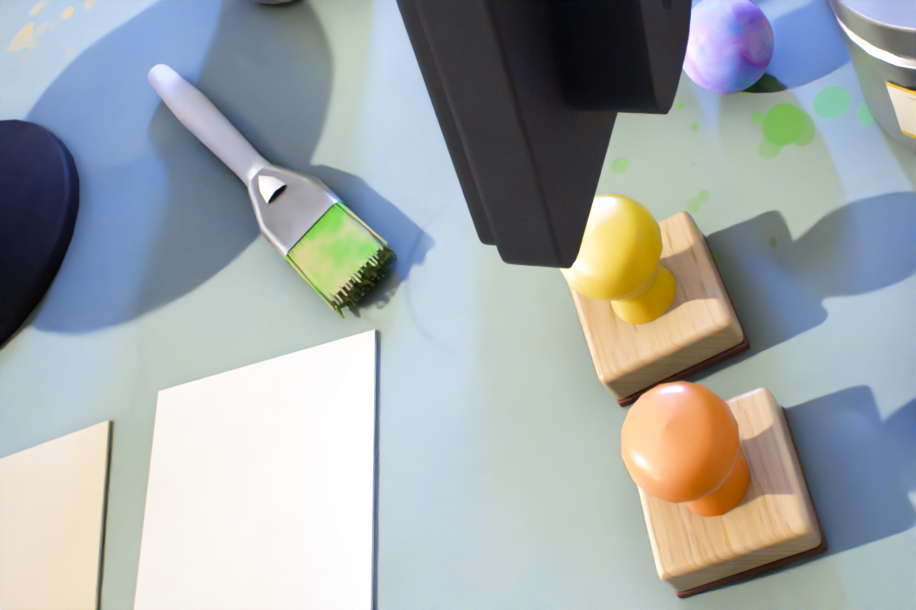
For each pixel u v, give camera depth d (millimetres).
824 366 424
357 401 493
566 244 99
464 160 93
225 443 510
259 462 498
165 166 607
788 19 498
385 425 485
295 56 607
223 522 492
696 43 467
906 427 403
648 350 428
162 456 520
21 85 687
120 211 605
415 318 503
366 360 501
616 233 401
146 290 573
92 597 501
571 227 100
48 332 586
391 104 565
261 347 529
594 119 104
